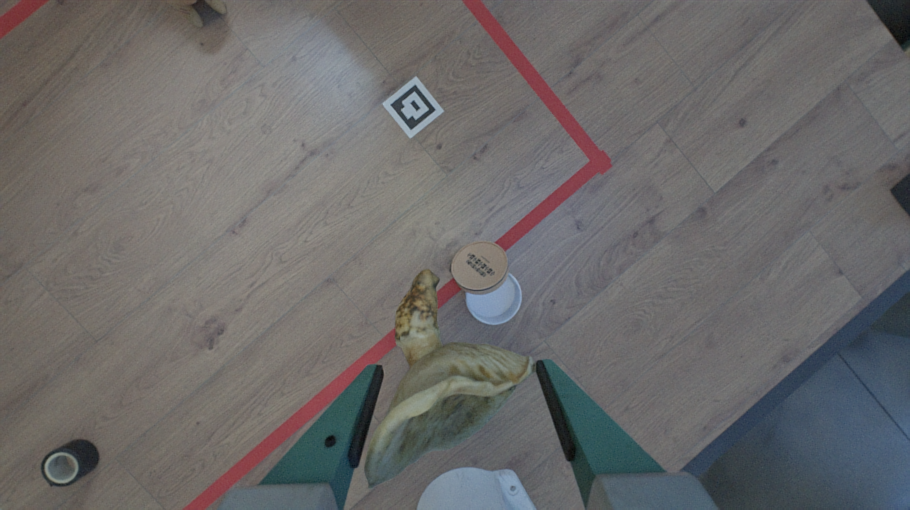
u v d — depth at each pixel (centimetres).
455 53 41.2
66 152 39.5
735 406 44.3
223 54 40.0
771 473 139.1
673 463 44.2
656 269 43.3
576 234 42.6
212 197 40.4
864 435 140.5
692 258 43.5
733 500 138.7
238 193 40.5
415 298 10.8
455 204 41.8
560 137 42.2
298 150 40.7
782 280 44.1
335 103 40.8
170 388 40.9
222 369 41.1
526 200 42.2
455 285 42.1
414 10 40.9
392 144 41.2
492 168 41.9
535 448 43.2
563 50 41.9
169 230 40.3
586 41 42.0
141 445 40.9
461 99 41.4
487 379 8.0
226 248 40.7
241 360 41.1
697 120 42.9
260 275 40.9
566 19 41.8
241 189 40.5
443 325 42.2
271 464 41.7
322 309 41.4
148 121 39.8
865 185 44.3
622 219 42.9
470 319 42.3
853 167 44.1
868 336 139.3
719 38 42.7
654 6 42.2
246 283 40.9
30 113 39.2
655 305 43.4
